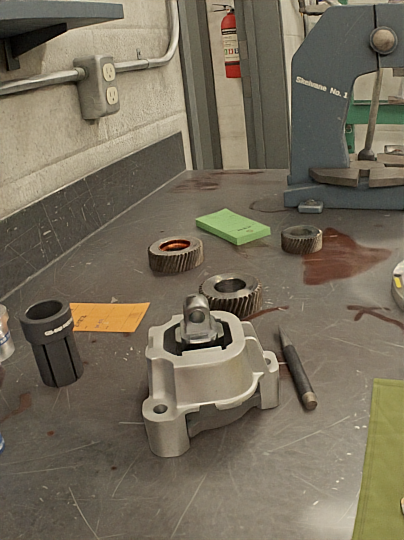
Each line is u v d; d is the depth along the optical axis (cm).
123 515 29.3
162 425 32.6
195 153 120.5
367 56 70.5
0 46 57.8
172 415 32.8
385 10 65.7
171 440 33.2
